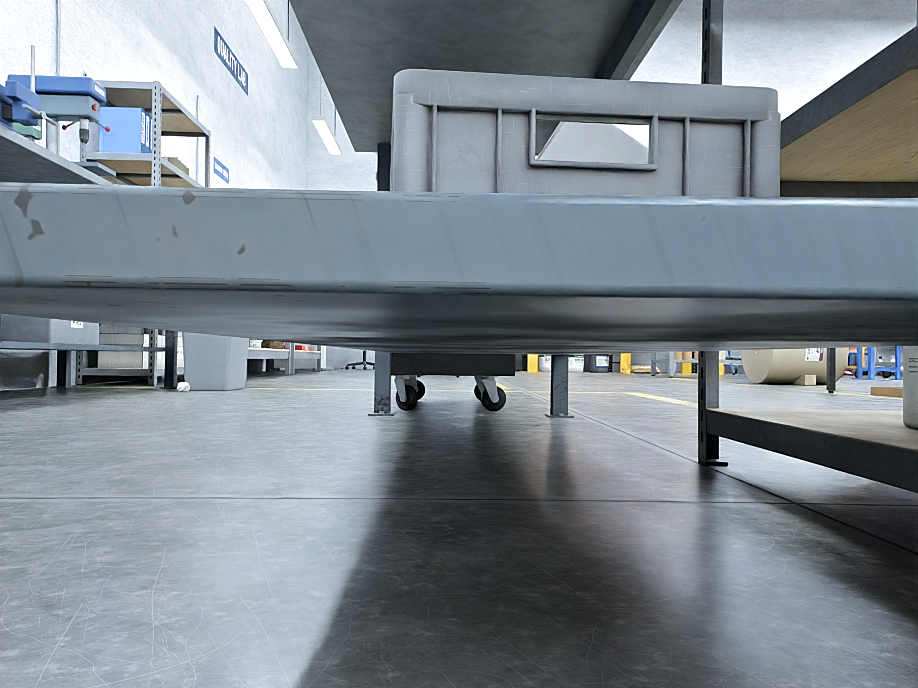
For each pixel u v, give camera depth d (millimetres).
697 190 537
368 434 1662
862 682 412
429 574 596
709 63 1247
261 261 165
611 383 5516
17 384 3574
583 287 167
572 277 167
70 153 4046
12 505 857
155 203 165
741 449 1477
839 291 168
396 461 1236
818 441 872
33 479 1032
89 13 4260
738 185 541
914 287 168
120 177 4639
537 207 167
